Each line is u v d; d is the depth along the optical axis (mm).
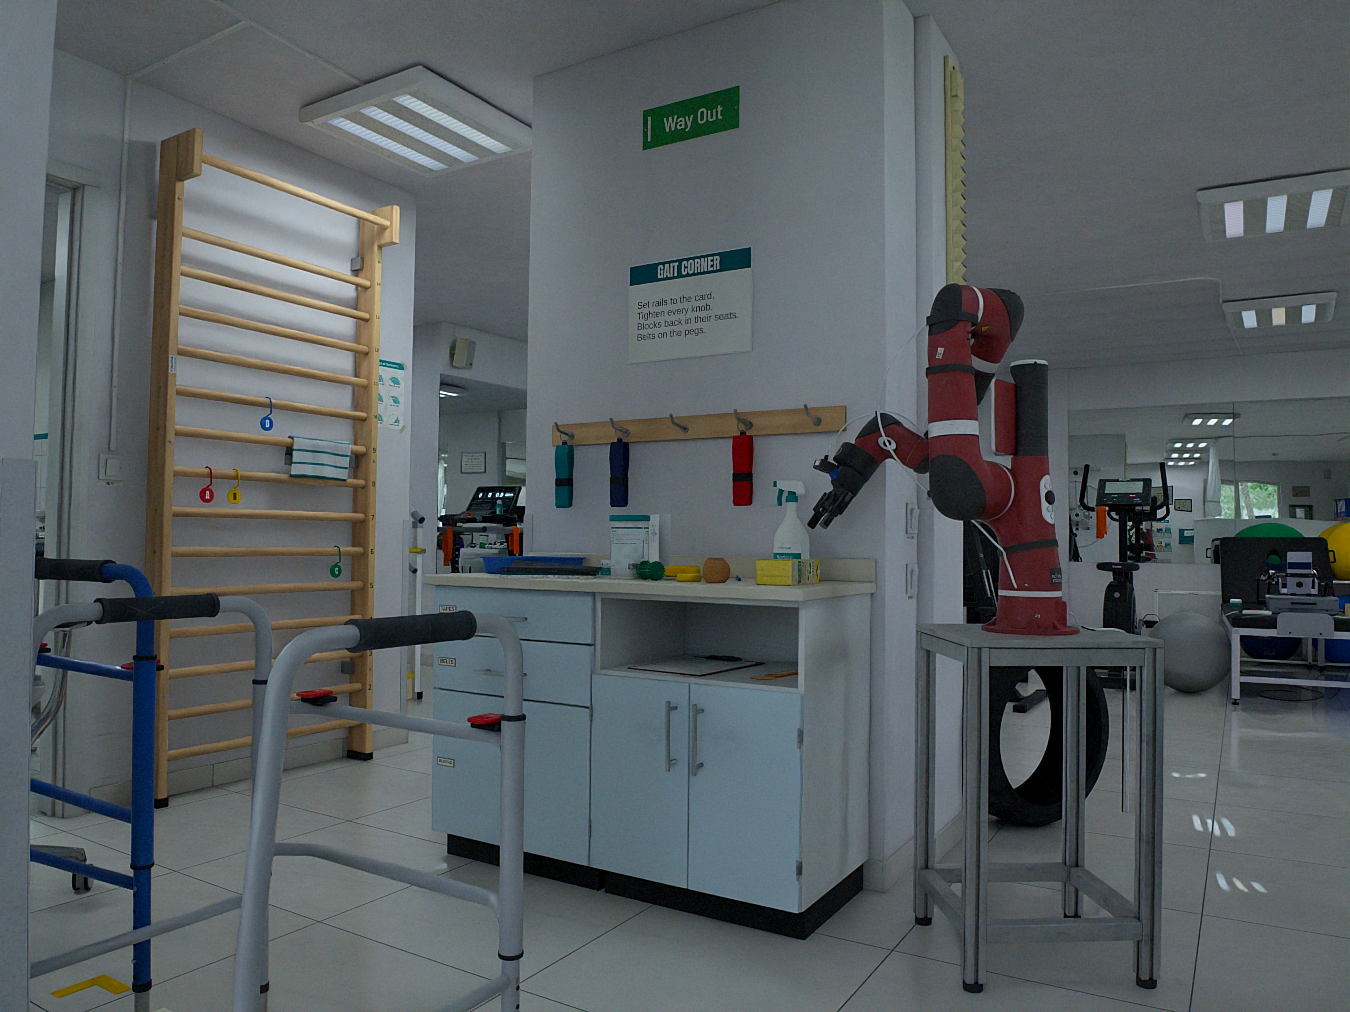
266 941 1534
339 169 4007
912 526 2700
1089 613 8345
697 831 2285
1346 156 3746
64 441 3085
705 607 2808
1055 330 7001
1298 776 3741
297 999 1869
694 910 2346
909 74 2783
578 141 3131
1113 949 2135
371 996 1891
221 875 2555
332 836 2919
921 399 2789
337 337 3997
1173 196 4252
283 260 3647
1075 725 2301
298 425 3828
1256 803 3351
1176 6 2728
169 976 1949
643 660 2645
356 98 3292
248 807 3212
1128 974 2007
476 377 7217
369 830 2988
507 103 3445
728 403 2806
